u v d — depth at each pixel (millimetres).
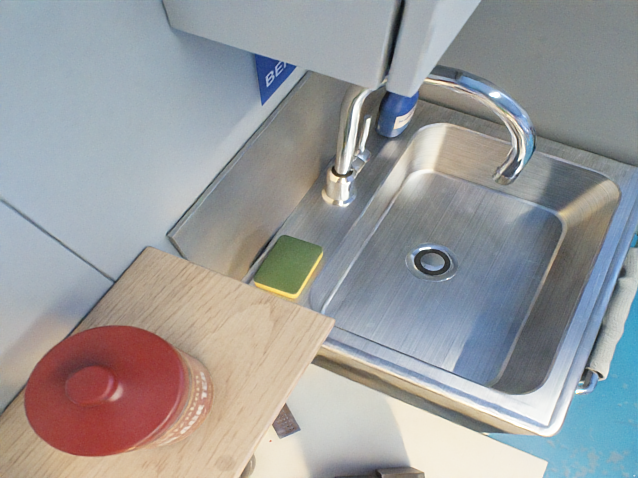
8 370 362
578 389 736
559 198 954
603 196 876
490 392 686
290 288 720
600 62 722
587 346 715
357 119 615
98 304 419
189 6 292
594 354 759
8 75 236
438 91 907
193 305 419
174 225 477
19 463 363
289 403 754
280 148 600
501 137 885
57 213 319
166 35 321
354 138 656
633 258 830
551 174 906
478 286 915
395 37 299
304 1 254
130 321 412
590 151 893
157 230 452
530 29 718
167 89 352
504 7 703
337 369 881
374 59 272
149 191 404
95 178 334
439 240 957
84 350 294
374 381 830
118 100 313
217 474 361
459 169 996
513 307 898
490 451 726
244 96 463
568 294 791
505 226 972
